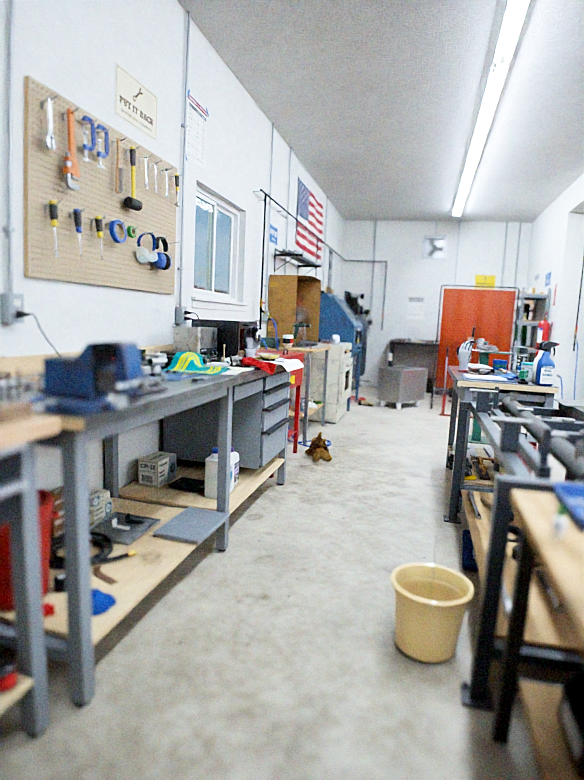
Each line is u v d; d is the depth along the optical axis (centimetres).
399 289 914.6
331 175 640.9
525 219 826.1
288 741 136.0
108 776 121.5
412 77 371.1
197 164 335.5
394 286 916.2
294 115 455.1
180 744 133.0
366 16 297.3
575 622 75.6
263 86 399.2
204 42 328.5
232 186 397.9
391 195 725.2
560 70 344.1
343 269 935.3
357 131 486.4
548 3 271.6
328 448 464.5
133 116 259.0
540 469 158.9
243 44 336.4
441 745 136.4
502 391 304.4
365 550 258.1
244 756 130.3
